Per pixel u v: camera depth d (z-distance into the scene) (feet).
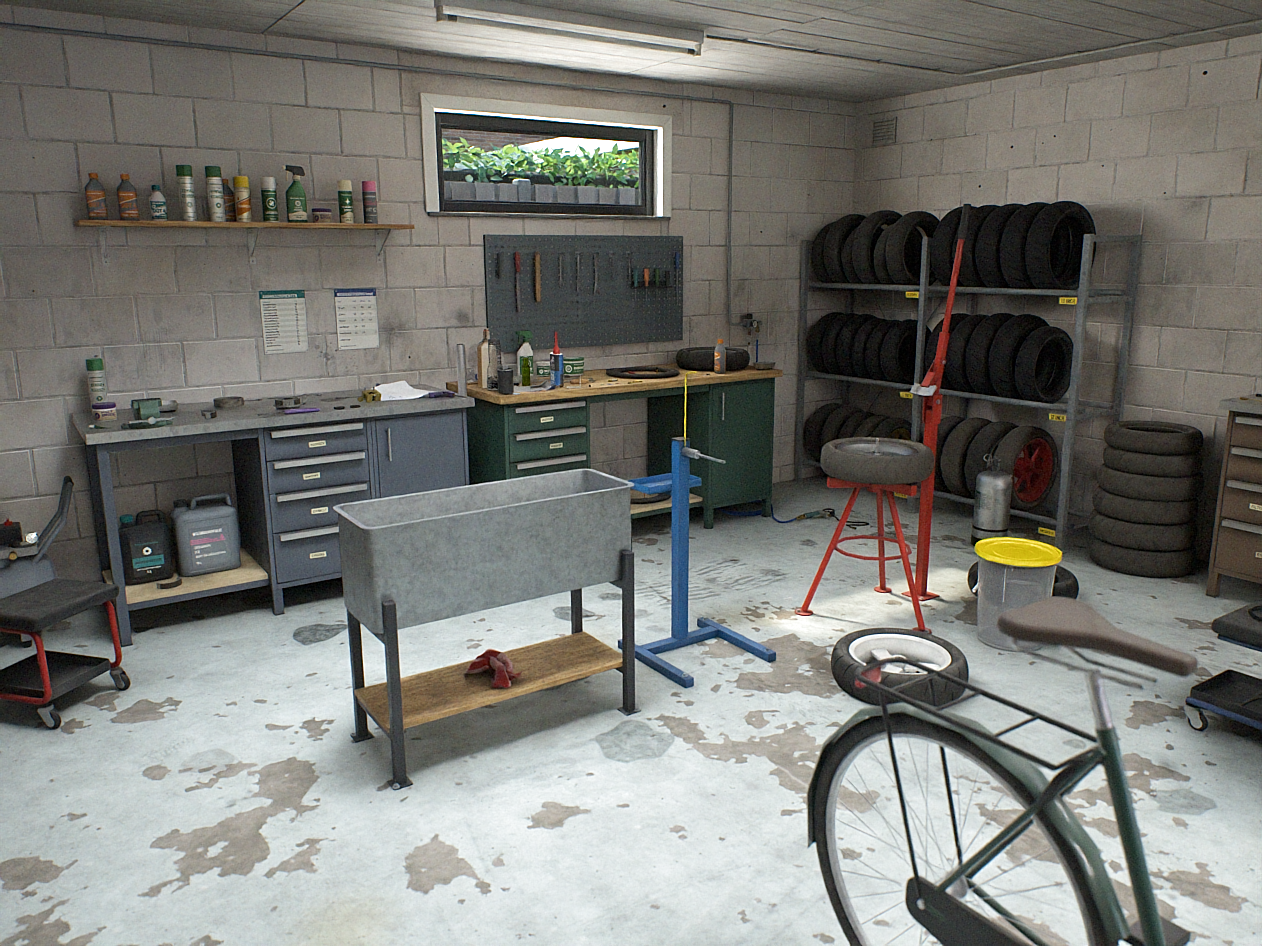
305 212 14.364
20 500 13.367
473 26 13.575
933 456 13.029
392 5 12.429
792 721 10.549
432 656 12.303
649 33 13.433
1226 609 13.775
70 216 13.104
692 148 18.628
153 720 10.646
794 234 20.484
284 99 14.360
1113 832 8.504
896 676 10.718
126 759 9.824
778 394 21.044
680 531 12.177
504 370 14.936
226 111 13.951
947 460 18.011
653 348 18.946
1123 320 16.405
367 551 8.889
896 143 20.103
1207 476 15.730
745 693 11.225
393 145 15.389
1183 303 15.701
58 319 13.239
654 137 18.301
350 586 9.466
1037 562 11.938
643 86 17.774
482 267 16.616
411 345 16.148
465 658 12.237
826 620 13.440
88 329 13.461
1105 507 15.443
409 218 15.763
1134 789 9.182
